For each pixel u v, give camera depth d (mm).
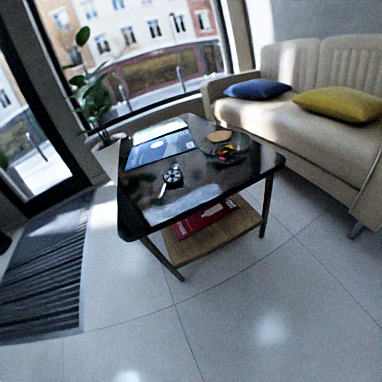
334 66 591
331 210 641
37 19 603
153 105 1368
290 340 330
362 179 356
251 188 921
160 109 1268
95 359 369
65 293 614
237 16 1046
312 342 299
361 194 374
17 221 1244
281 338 344
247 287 517
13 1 419
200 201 347
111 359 372
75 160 1276
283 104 757
